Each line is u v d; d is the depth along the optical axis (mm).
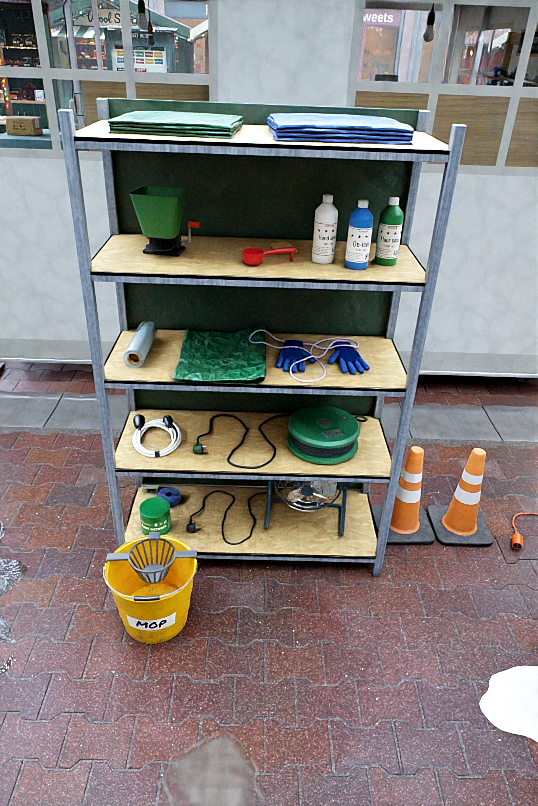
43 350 3486
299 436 2127
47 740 1760
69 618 2134
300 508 2431
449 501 2764
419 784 1690
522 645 2102
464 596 2282
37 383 3575
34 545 2434
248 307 2207
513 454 3109
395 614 2198
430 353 3496
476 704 1904
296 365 1994
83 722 1809
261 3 2605
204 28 13186
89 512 2616
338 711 1868
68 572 2316
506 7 4724
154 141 1527
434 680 1973
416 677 1980
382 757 1751
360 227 1732
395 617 2186
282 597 2248
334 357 2051
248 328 2210
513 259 3210
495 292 3307
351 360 2034
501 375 3564
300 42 2683
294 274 1746
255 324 2243
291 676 1968
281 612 2188
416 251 3178
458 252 3189
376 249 1843
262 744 1772
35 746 1744
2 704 1850
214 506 2527
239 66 2731
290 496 2394
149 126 1576
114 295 3311
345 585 2310
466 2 2600
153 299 2190
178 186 1982
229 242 2007
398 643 2091
